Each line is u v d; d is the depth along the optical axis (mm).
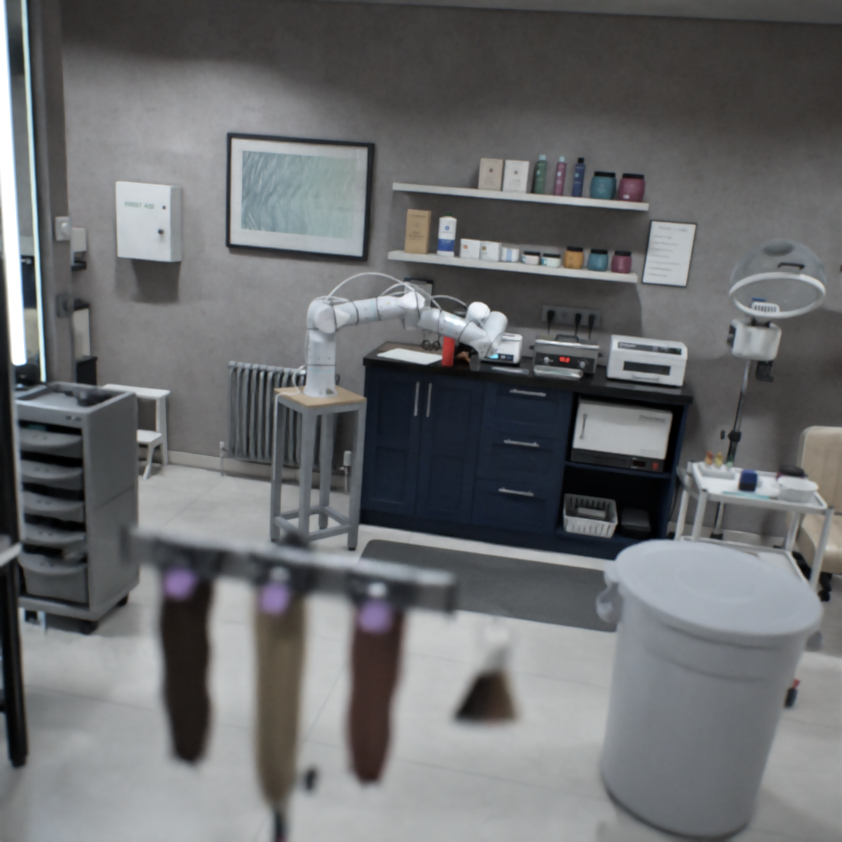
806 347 4066
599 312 4188
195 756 1178
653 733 2271
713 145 3907
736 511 4346
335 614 3355
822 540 2785
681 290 4107
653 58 3858
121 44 4315
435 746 2610
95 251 4650
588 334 4250
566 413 3873
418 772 2488
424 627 3312
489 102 4046
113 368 4823
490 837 2260
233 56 4222
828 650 3391
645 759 2307
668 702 2219
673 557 2484
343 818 2284
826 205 3883
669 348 3870
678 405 3956
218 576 1103
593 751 2648
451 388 3954
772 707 2214
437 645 3189
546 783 2486
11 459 2139
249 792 2352
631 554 2466
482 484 4046
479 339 3701
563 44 3916
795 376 4111
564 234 4143
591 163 4031
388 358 4000
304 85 4193
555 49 3928
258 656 1114
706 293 4088
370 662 1081
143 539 1110
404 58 4068
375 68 4106
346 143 4206
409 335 4432
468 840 2243
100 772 2381
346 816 2292
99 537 2968
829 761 2695
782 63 3764
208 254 4528
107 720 2606
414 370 3938
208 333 4651
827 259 3943
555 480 3969
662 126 3927
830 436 3588
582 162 3918
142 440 4575
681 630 2138
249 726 2632
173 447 4885
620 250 4112
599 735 2730
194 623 1115
